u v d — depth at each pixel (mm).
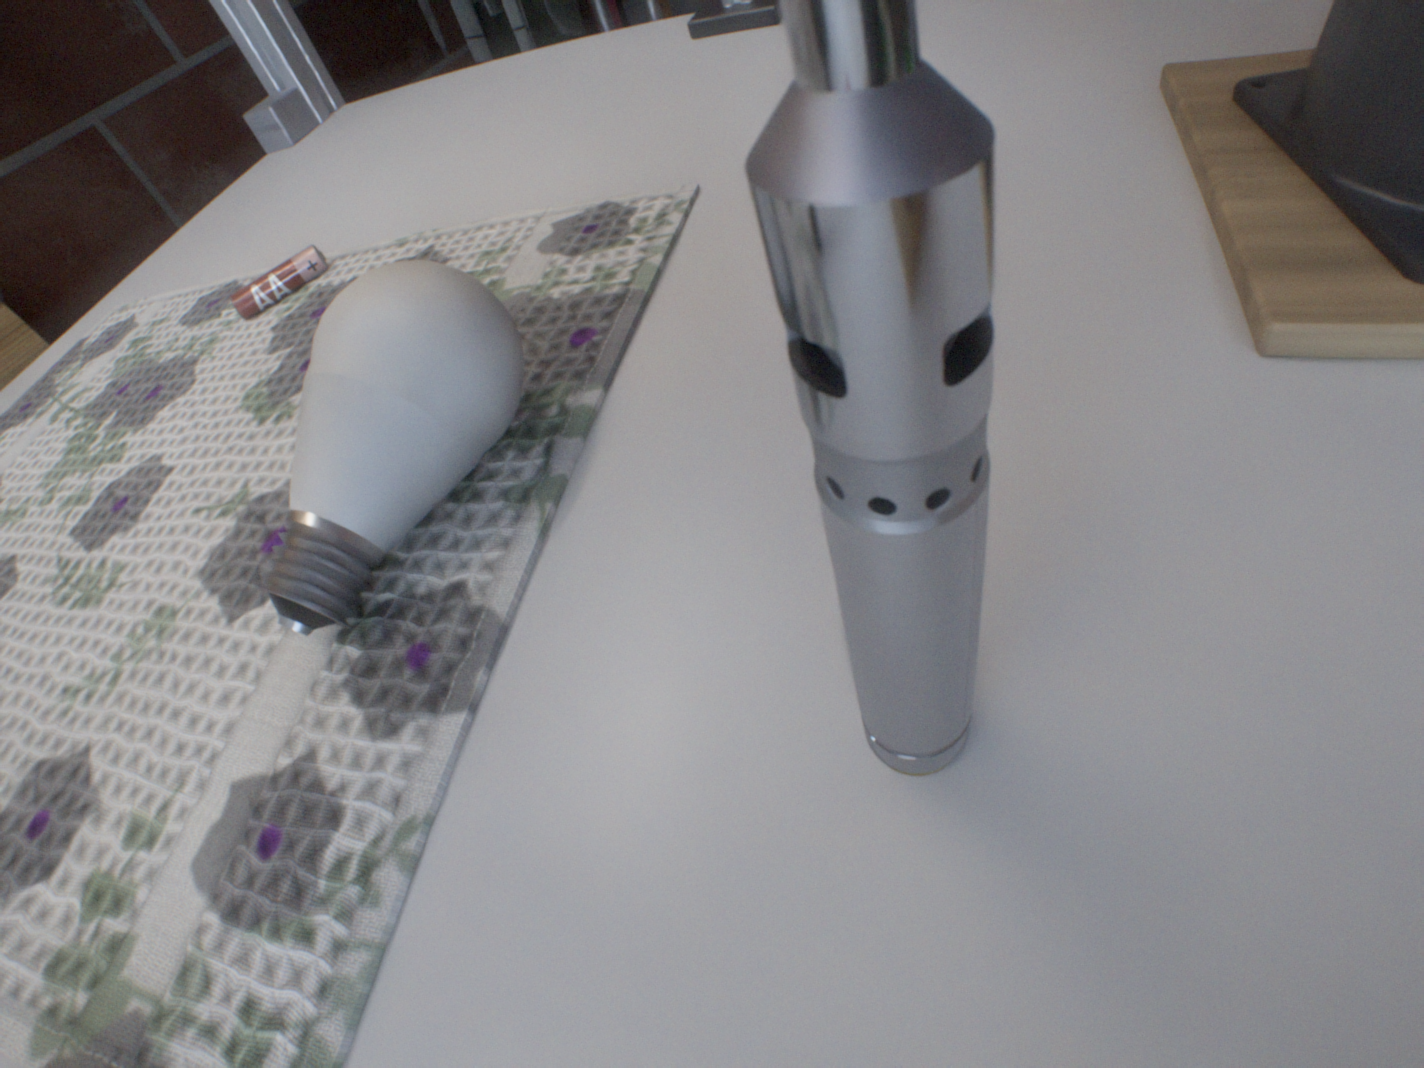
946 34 350
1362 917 101
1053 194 236
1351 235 175
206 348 336
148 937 149
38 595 246
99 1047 136
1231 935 104
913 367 60
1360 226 175
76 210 857
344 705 175
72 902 159
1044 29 329
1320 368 165
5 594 253
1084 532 156
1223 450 159
